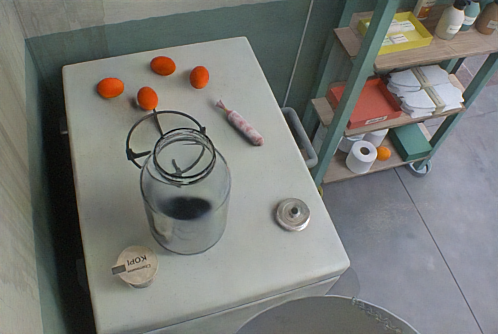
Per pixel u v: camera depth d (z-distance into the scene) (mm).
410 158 1880
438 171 2094
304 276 866
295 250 893
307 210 927
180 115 1060
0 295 561
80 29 1133
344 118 1459
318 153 1854
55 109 1343
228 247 884
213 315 883
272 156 1017
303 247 898
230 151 1015
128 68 1132
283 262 877
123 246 865
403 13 1357
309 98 1658
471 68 2547
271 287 849
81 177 942
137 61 1149
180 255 866
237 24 1296
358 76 1285
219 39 1324
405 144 1874
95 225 884
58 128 1379
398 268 1797
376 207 1952
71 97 1063
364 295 1721
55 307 836
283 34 1389
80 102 1057
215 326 973
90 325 1150
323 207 956
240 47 1212
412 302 1718
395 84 1627
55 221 1032
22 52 1041
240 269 861
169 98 1087
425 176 2070
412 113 1598
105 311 791
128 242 871
